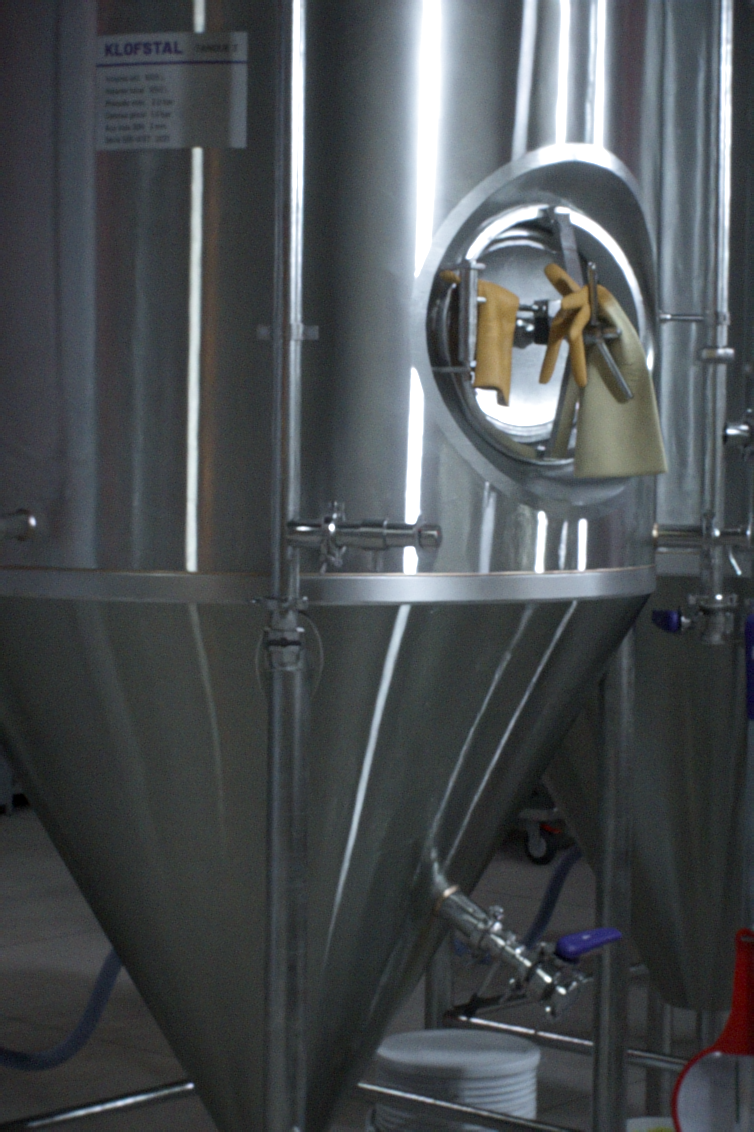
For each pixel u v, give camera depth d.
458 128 3.592
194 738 3.697
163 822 3.800
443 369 3.588
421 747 3.753
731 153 4.578
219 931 3.888
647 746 4.853
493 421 3.773
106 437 3.593
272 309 3.542
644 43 3.884
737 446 4.598
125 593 3.589
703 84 4.581
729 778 4.850
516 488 3.667
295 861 3.601
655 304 3.995
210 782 3.735
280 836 3.598
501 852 10.235
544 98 3.671
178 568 3.569
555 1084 6.427
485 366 3.557
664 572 4.629
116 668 3.667
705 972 5.110
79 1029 4.445
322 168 3.539
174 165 3.548
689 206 4.595
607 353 3.738
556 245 3.758
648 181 3.924
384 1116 4.765
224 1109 4.106
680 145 4.594
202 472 3.558
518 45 3.637
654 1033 5.791
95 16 3.577
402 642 3.630
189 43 3.536
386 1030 4.131
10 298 3.670
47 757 3.863
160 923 3.925
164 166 3.551
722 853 4.947
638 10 3.856
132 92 3.559
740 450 4.598
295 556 3.440
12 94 3.657
